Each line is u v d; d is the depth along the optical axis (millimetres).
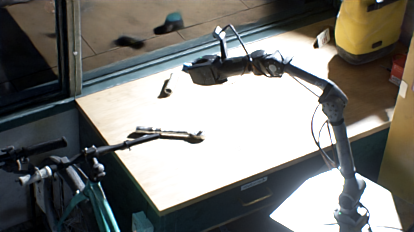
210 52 3863
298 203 3342
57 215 3885
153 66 3771
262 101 3645
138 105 3585
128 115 3538
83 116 3602
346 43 3779
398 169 3431
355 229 3263
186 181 3292
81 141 3712
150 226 3298
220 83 3202
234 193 3371
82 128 3654
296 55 3882
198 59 3239
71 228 3592
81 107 3557
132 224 3367
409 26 3935
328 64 3848
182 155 3390
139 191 3323
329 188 3408
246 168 3358
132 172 3310
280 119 3571
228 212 3419
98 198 3167
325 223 3277
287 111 3609
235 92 3677
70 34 3414
